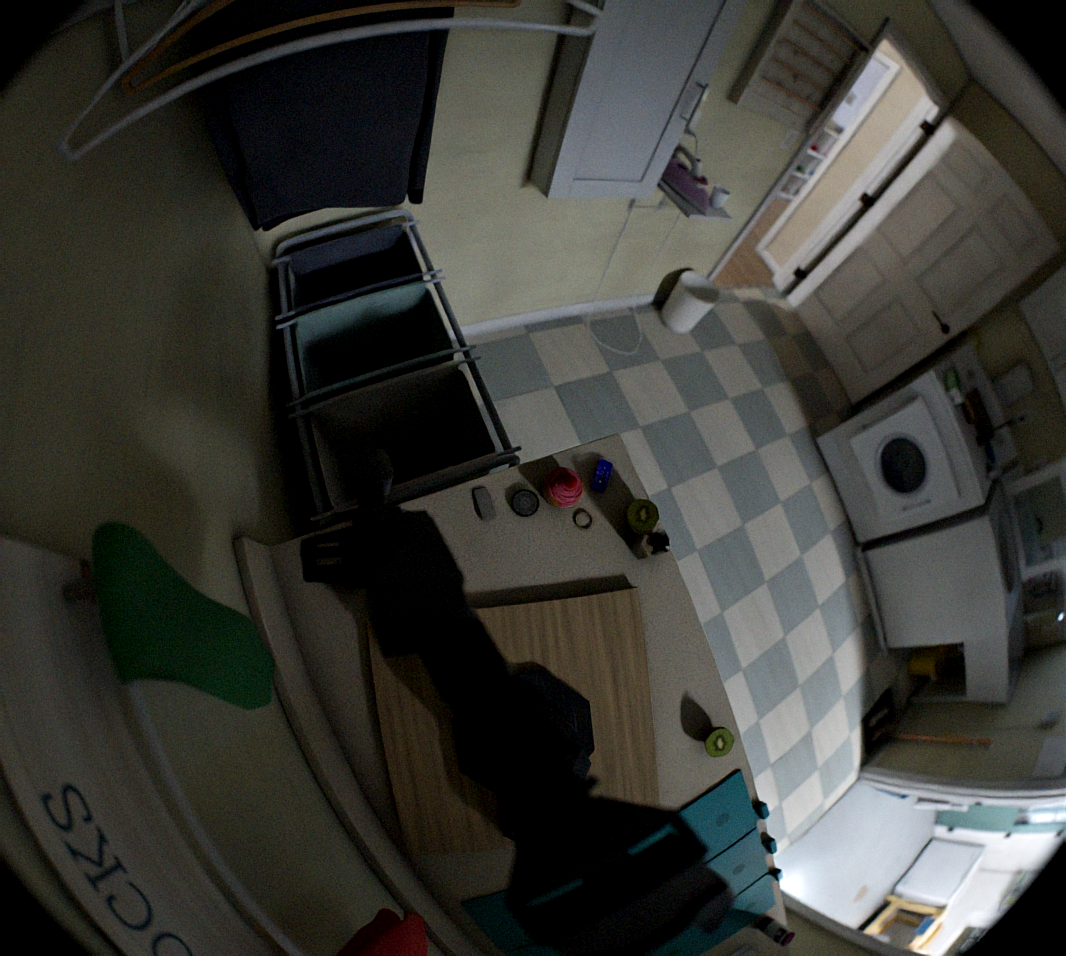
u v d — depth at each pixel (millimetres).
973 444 1084
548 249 1430
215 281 554
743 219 1530
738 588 1628
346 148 482
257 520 571
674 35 513
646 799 499
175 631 182
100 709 118
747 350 2115
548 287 1670
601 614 593
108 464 226
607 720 540
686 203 1064
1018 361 916
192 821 108
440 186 983
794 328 2311
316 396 789
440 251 1247
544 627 574
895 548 1553
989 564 956
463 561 598
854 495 1784
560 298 1781
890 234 1401
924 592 1370
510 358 1795
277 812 257
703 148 1060
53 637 103
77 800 54
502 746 188
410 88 407
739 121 930
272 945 99
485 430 859
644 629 608
